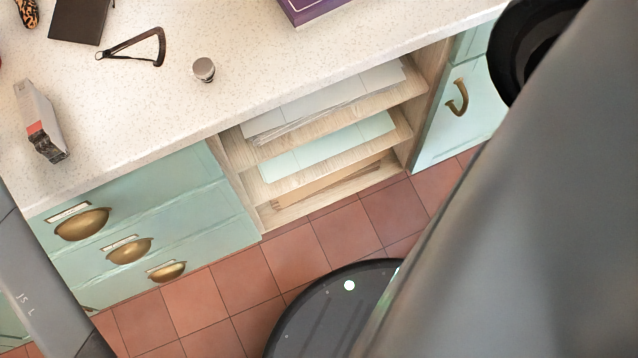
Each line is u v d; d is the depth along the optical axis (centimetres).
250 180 130.0
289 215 152.3
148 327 155.4
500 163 11.2
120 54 79.3
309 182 130.9
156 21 80.8
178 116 76.2
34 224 81.4
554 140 10.7
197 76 74.3
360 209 164.5
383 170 155.4
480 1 80.7
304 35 79.4
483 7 80.4
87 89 77.8
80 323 47.2
